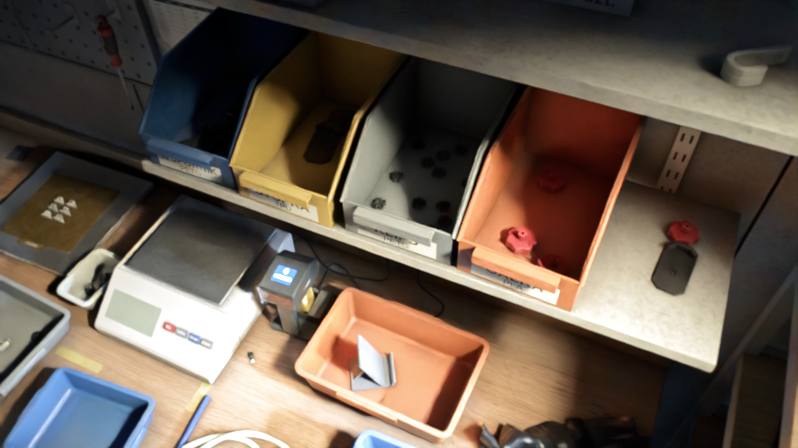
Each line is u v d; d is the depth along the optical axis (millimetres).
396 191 909
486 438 1049
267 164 949
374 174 899
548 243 844
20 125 1588
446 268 827
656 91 541
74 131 1534
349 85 1006
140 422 1074
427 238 786
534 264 823
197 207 1305
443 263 832
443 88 937
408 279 1310
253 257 1221
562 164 936
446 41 592
